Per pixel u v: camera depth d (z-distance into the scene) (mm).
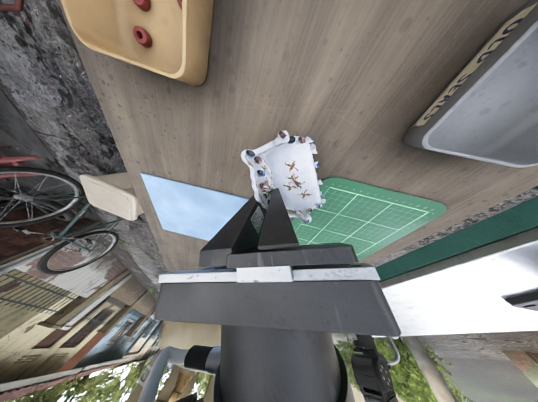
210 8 99
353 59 108
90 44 105
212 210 253
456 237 208
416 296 266
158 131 176
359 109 126
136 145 196
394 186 165
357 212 197
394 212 185
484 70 80
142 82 144
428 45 97
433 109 105
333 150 152
